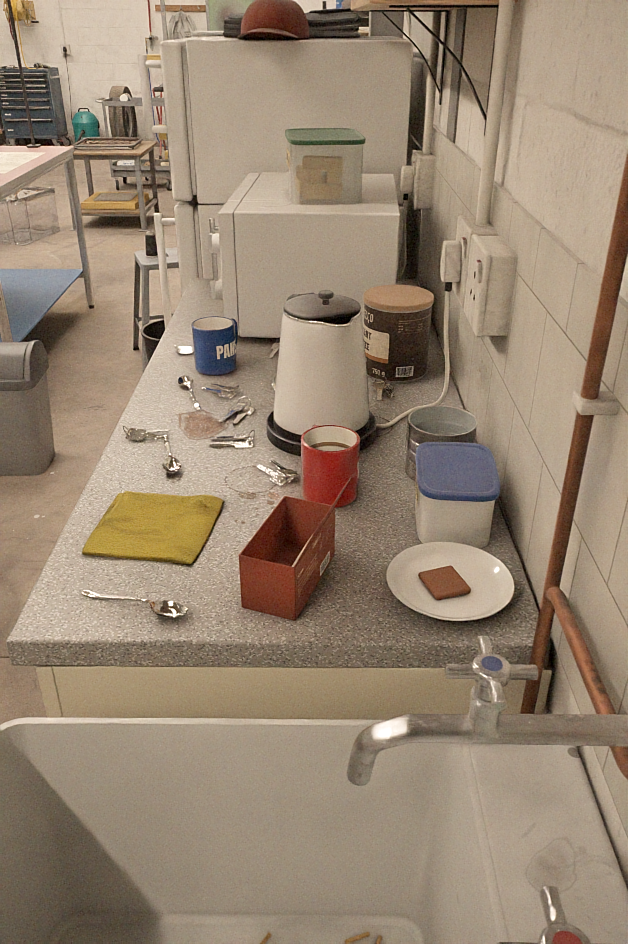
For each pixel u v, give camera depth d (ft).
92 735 2.661
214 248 5.207
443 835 2.750
